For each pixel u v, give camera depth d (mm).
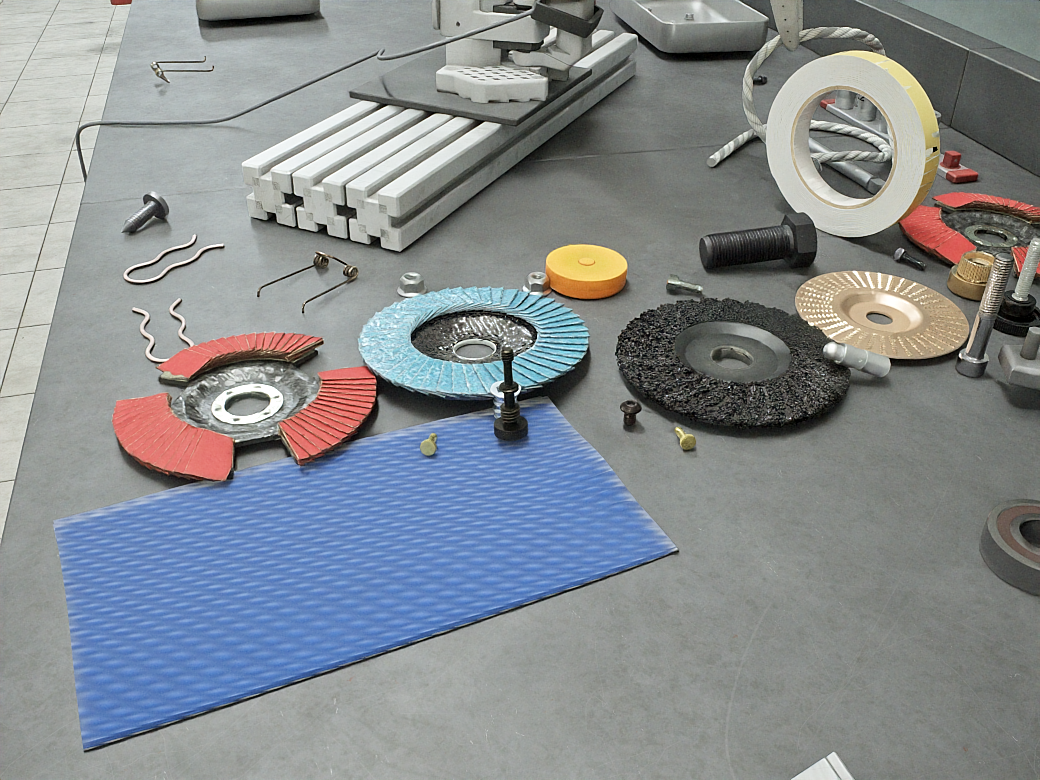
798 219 618
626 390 512
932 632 378
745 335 545
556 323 542
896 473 459
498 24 716
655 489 447
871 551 415
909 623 381
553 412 491
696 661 365
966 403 508
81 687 347
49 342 542
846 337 547
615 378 521
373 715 343
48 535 414
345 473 449
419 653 366
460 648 368
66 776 319
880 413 499
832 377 507
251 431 467
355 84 934
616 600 390
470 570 400
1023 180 766
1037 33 799
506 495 438
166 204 668
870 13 951
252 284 601
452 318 558
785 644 372
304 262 626
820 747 334
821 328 555
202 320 564
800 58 1037
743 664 364
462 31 757
